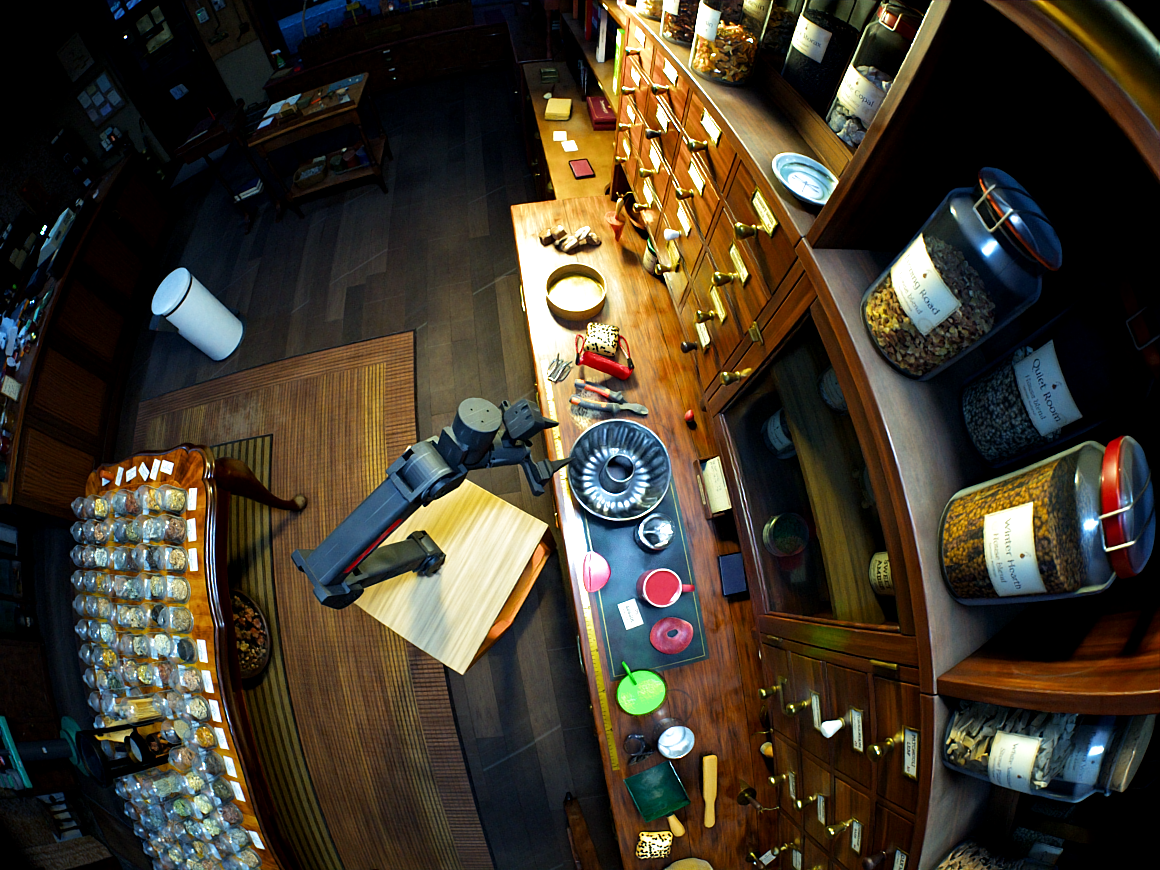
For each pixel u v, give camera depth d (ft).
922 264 0.887
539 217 4.199
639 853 2.187
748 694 2.731
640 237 4.112
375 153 7.925
